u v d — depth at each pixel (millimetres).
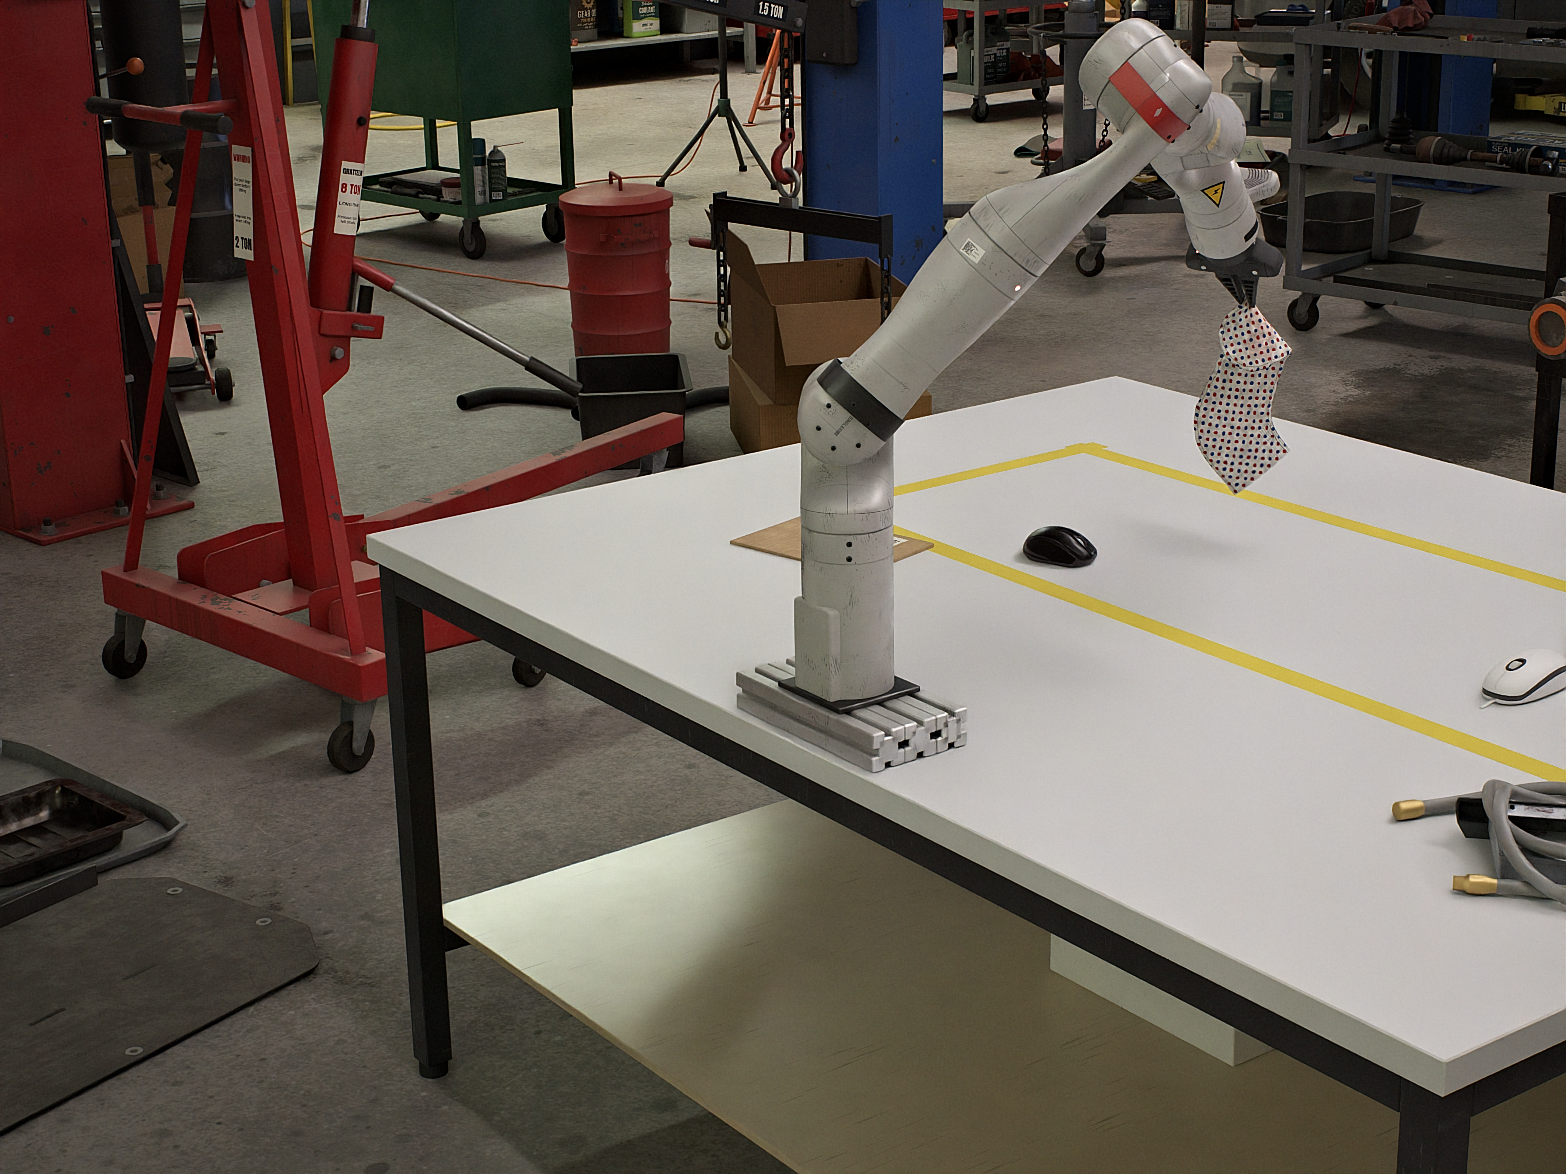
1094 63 2390
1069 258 8792
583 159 11003
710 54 14231
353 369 7462
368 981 3808
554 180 10508
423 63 8820
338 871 4177
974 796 2469
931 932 3401
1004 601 3012
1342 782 2484
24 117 5754
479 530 3320
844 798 2571
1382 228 7909
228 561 4944
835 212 5524
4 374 5849
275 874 4171
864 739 2526
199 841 4302
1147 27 2392
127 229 8211
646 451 5982
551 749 4658
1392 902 2232
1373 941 2162
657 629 2943
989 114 12022
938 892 3517
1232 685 2738
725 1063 3080
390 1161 3329
